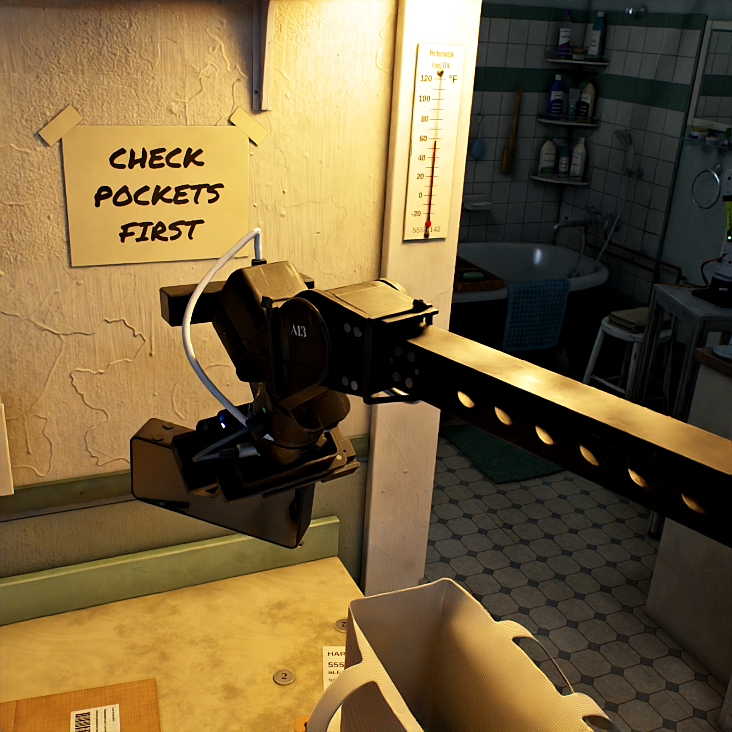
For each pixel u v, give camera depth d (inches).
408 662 35.03
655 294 114.24
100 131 35.13
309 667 39.78
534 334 147.30
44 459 39.61
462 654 32.61
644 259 154.82
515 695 30.01
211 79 36.20
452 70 39.44
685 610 94.59
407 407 45.95
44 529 40.95
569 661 92.53
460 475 128.76
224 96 36.68
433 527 115.27
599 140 162.48
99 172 35.72
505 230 172.67
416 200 41.24
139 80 35.07
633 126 153.68
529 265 170.96
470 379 18.00
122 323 38.66
